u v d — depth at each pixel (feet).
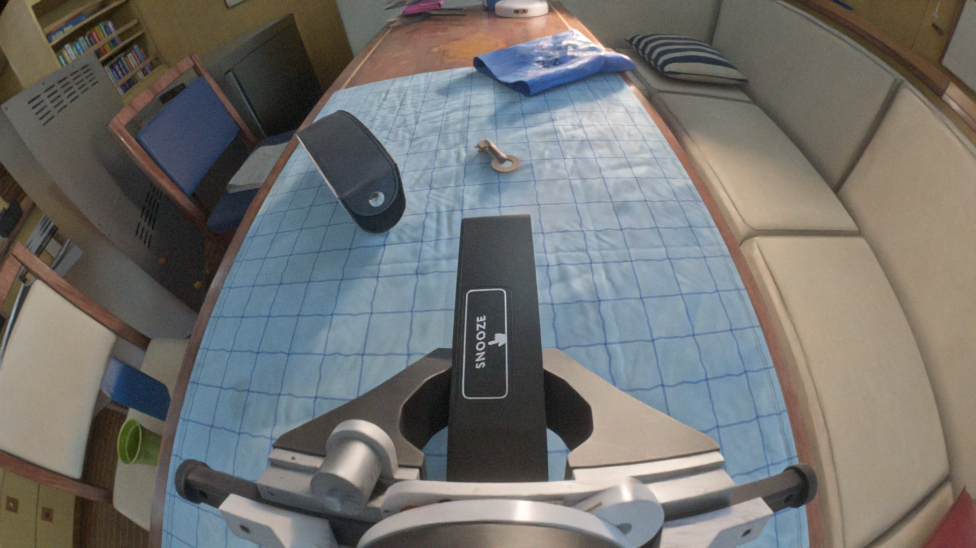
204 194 4.225
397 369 0.689
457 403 0.403
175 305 2.412
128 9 2.722
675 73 3.167
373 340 0.731
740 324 0.661
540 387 0.405
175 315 2.466
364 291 0.807
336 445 0.208
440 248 0.858
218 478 0.210
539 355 0.428
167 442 0.601
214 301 0.846
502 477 0.349
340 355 0.716
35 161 0.830
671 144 1.046
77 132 1.313
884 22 1.312
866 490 0.973
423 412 0.376
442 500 0.165
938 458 0.820
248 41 2.985
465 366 0.429
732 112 2.993
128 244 1.875
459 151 1.088
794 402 0.544
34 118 0.757
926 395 1.100
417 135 1.179
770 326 0.650
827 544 0.981
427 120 1.237
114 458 2.617
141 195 2.279
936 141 0.964
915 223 1.355
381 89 1.489
